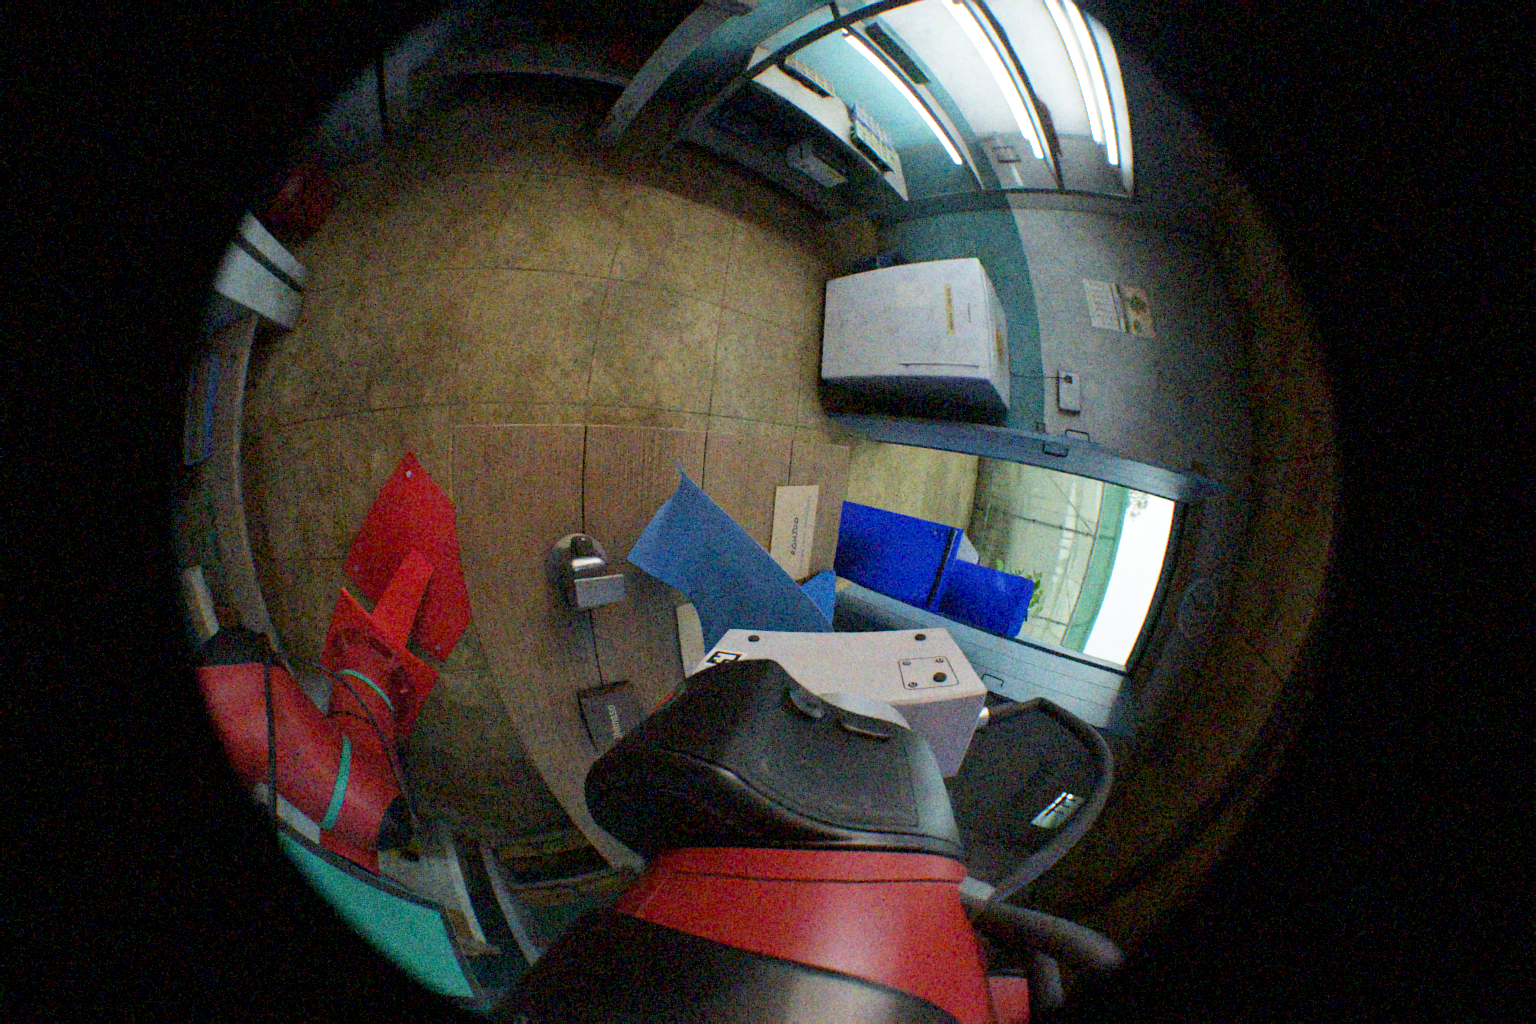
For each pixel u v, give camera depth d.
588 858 0.923
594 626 0.332
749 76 0.336
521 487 0.261
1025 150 0.429
